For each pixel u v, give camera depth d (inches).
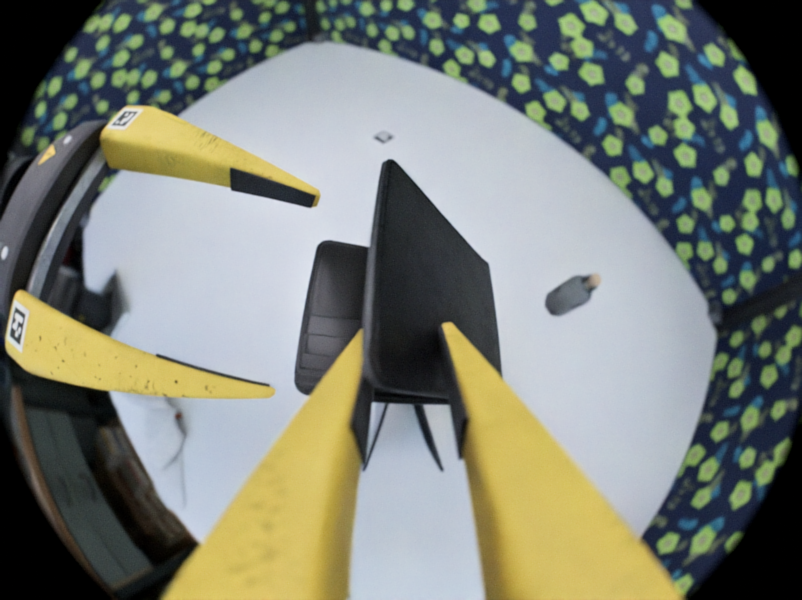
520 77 16.59
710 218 10.52
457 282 4.80
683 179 11.20
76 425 24.33
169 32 10.18
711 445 7.73
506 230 15.17
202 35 13.99
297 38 24.05
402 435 11.49
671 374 12.31
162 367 2.52
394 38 20.51
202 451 10.40
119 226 15.03
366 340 2.59
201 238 14.52
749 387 6.32
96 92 7.75
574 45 10.67
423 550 9.36
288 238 14.56
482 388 2.27
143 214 15.34
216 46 16.80
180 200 15.65
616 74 10.11
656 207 15.17
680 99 7.13
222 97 20.87
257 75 22.28
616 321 13.54
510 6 10.92
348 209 15.26
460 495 10.49
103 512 9.75
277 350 12.54
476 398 2.16
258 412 11.47
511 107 19.93
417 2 14.86
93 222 15.40
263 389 3.26
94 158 2.33
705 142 7.44
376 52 23.52
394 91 19.88
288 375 12.17
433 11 15.14
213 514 9.09
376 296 2.83
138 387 2.22
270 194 4.53
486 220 15.33
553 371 12.56
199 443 10.54
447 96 19.89
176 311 12.88
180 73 16.03
